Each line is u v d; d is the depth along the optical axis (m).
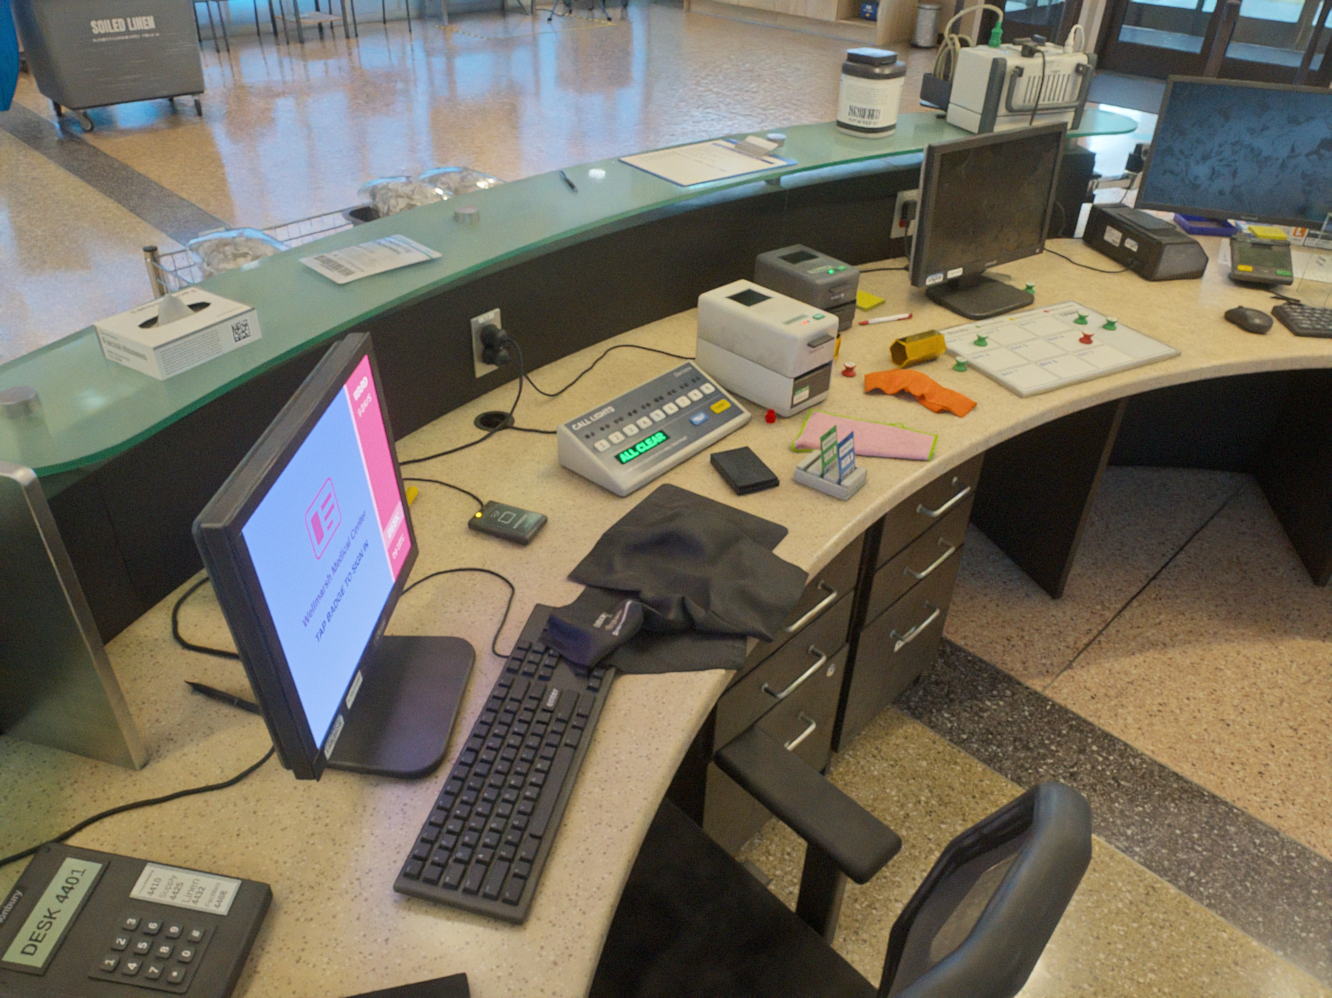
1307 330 2.144
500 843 0.997
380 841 1.014
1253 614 2.537
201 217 4.817
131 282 4.122
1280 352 2.077
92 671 0.994
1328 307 2.226
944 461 1.684
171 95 6.294
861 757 2.103
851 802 1.204
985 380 1.928
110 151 5.714
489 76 7.742
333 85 7.315
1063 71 2.254
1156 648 2.418
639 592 1.352
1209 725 2.210
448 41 8.947
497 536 1.448
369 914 0.946
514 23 9.879
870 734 2.158
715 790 1.609
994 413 1.817
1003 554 2.720
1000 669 2.339
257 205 4.992
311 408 0.955
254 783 1.070
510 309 1.791
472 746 1.088
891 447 1.685
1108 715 2.226
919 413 1.808
